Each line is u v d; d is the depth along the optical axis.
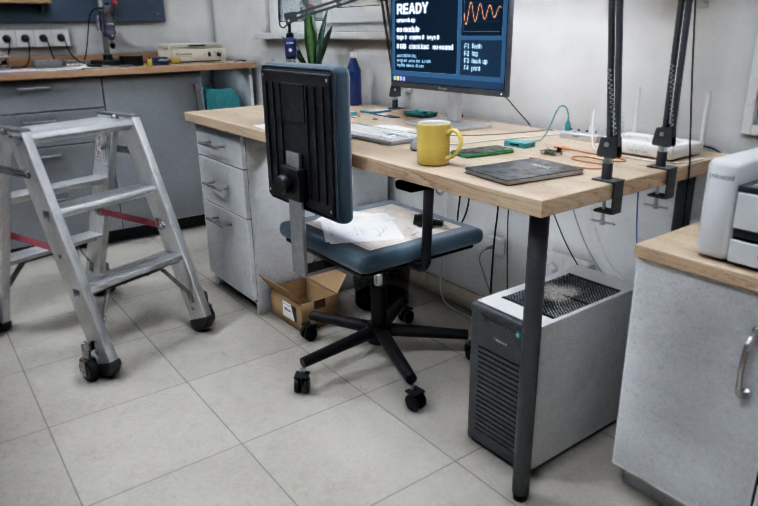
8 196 2.106
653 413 1.369
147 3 3.600
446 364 2.097
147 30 3.664
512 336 1.495
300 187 1.724
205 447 1.699
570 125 1.813
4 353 2.215
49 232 1.986
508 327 1.500
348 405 1.878
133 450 1.691
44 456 1.673
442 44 1.996
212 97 3.507
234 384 1.999
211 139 2.462
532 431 1.425
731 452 1.244
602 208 1.339
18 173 1.983
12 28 3.276
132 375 2.060
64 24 3.410
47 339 2.312
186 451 1.684
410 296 2.632
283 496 1.516
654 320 1.321
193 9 3.786
